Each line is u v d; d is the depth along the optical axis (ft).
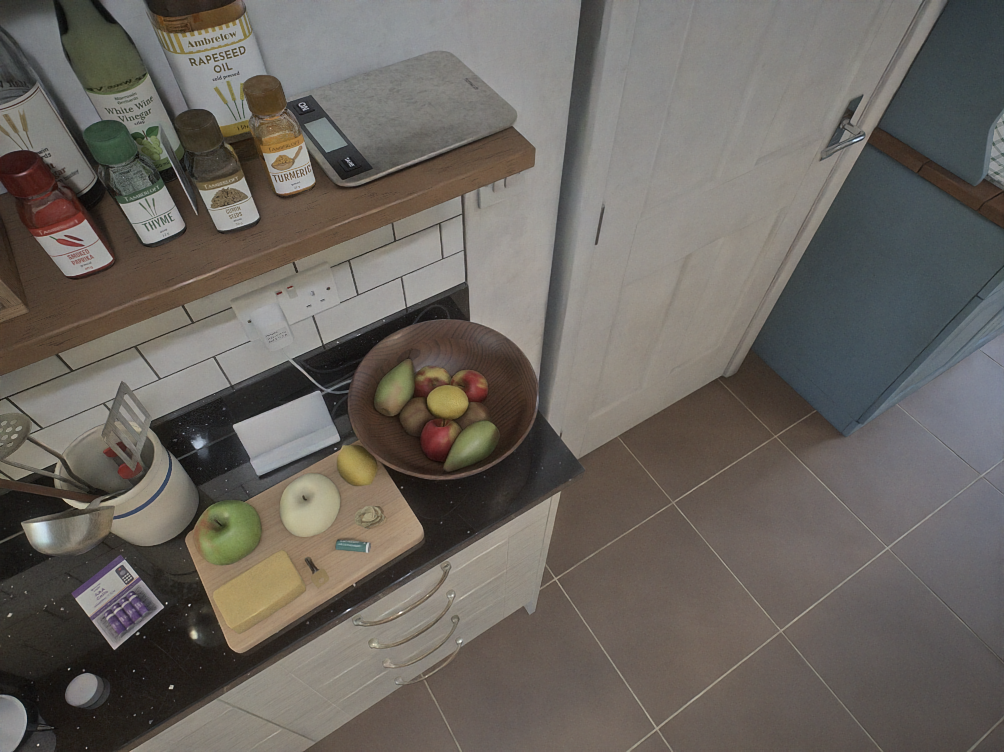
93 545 2.398
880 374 6.220
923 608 5.963
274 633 2.910
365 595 3.010
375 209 2.062
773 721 5.411
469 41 2.636
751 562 6.178
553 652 5.687
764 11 3.316
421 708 5.422
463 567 3.727
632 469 6.721
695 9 3.059
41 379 2.645
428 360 3.613
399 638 4.058
